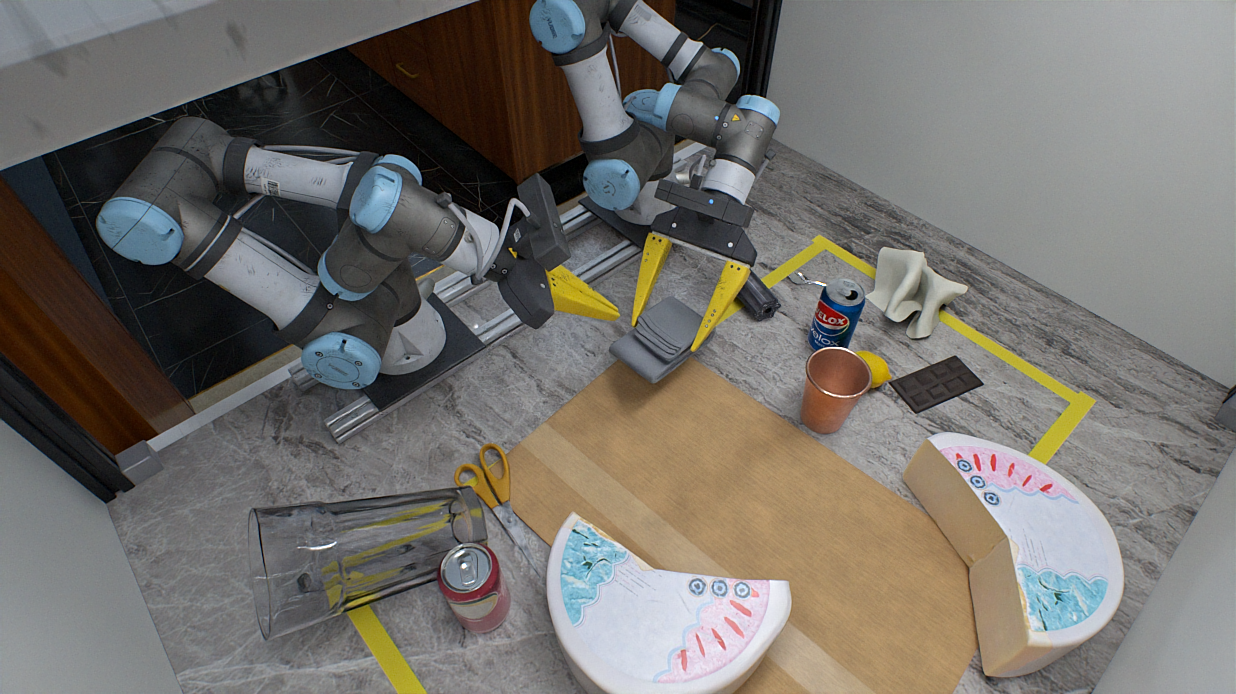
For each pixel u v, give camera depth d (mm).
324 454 935
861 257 1195
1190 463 916
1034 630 663
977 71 1048
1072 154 1003
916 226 1251
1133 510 870
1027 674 741
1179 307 996
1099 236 1034
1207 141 866
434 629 779
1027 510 756
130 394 1387
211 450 939
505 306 1121
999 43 1002
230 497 891
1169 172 918
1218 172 874
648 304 1122
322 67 3551
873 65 1178
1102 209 1010
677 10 3979
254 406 989
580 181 2867
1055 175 1038
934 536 846
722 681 643
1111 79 914
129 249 663
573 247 1217
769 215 1274
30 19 102
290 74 3506
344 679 743
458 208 682
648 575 710
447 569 706
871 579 810
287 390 1008
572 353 1053
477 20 2277
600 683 643
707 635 669
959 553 826
